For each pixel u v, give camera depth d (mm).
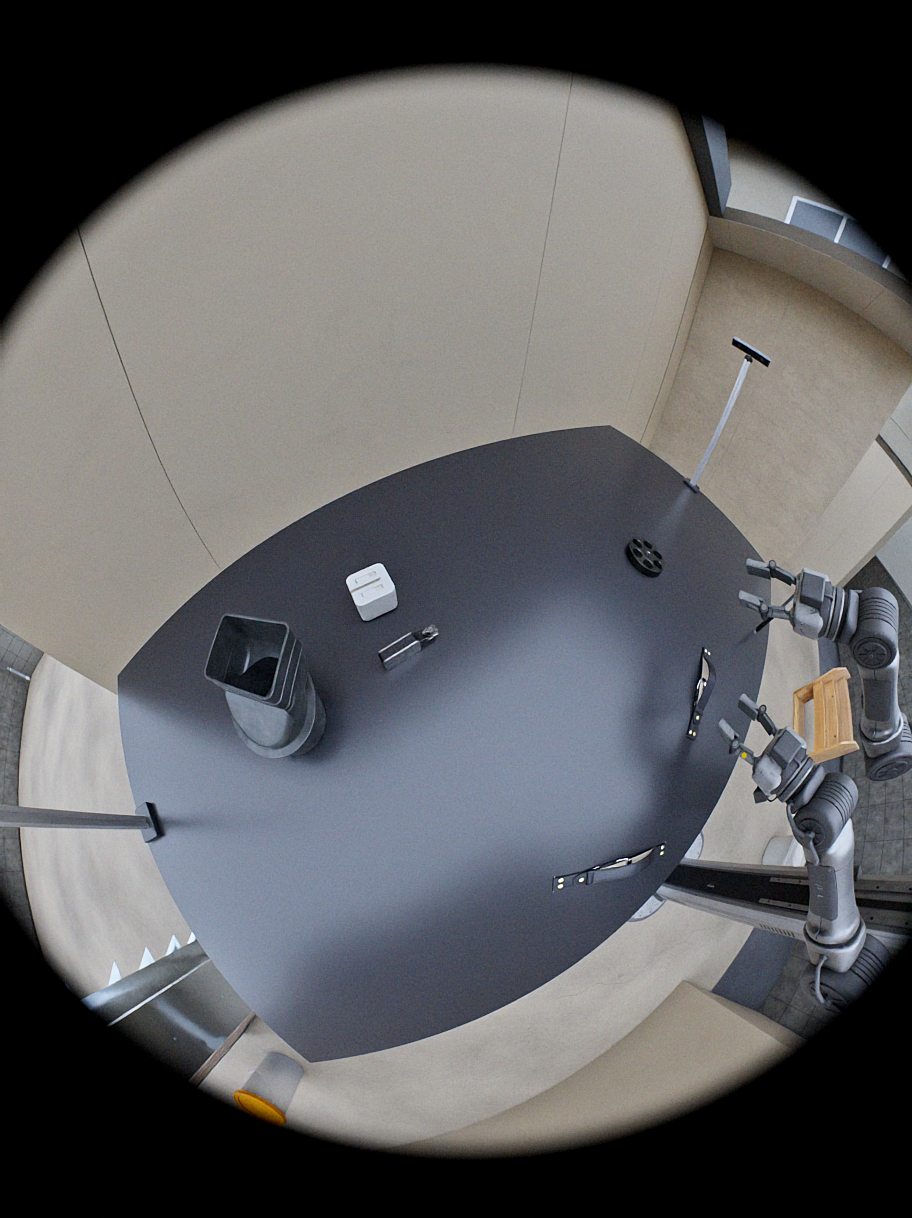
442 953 132
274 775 237
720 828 679
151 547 276
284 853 183
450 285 285
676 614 400
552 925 158
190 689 262
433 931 154
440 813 245
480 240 179
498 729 299
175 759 198
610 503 532
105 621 210
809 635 145
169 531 301
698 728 298
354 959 105
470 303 350
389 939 138
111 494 136
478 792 261
